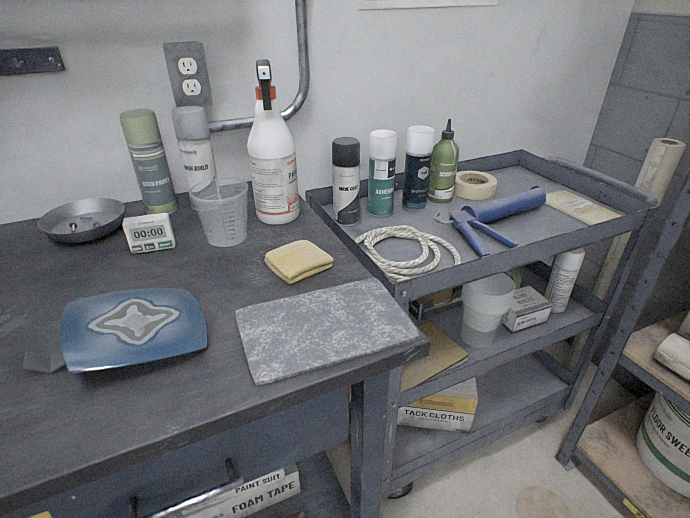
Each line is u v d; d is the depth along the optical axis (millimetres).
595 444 1314
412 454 1202
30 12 735
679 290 1374
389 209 1073
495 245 963
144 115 789
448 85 1162
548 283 1235
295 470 1060
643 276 996
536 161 1302
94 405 498
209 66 893
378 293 662
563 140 1466
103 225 785
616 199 1102
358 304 639
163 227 757
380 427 712
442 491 1316
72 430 471
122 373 538
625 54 1351
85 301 592
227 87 928
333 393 610
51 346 578
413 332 589
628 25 1323
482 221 1010
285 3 895
